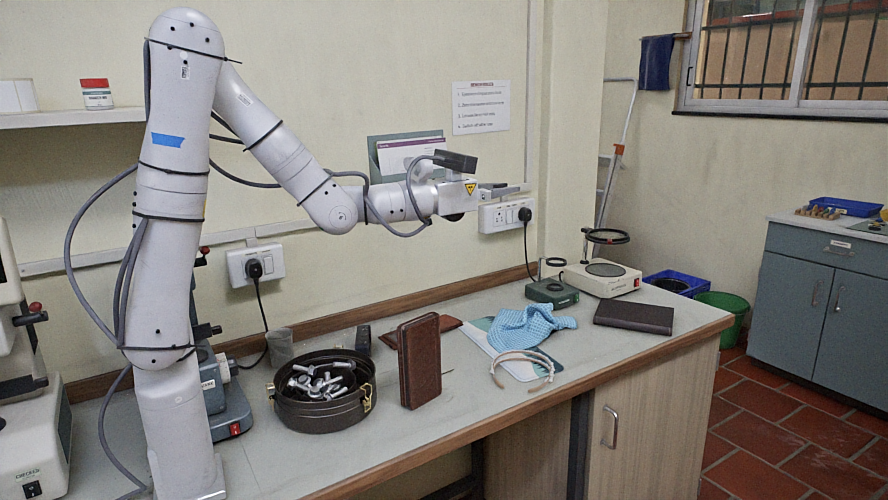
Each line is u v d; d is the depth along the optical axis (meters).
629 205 3.670
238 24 1.155
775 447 2.127
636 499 1.493
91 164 1.078
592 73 1.677
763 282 2.535
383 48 1.341
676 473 1.580
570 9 1.568
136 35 1.064
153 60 0.675
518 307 1.569
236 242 1.268
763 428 2.241
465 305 1.595
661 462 1.516
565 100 1.646
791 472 1.995
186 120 0.704
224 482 0.908
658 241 3.524
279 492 0.889
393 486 1.728
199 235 0.774
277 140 0.784
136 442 1.027
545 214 1.732
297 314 1.398
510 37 1.535
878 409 2.281
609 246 3.892
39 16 0.980
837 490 1.905
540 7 1.564
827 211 2.394
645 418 1.412
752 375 2.630
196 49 0.683
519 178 1.685
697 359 1.479
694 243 3.302
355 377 1.123
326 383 1.098
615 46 3.527
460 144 1.535
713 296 3.019
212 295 1.270
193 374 0.841
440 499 1.709
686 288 3.262
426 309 1.576
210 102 0.718
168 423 0.812
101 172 1.090
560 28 1.566
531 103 1.615
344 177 1.372
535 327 1.380
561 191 1.735
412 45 1.381
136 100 1.091
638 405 1.378
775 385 2.542
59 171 1.053
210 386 1.011
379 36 1.328
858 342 2.245
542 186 1.719
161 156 0.705
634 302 1.517
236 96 0.781
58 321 1.116
